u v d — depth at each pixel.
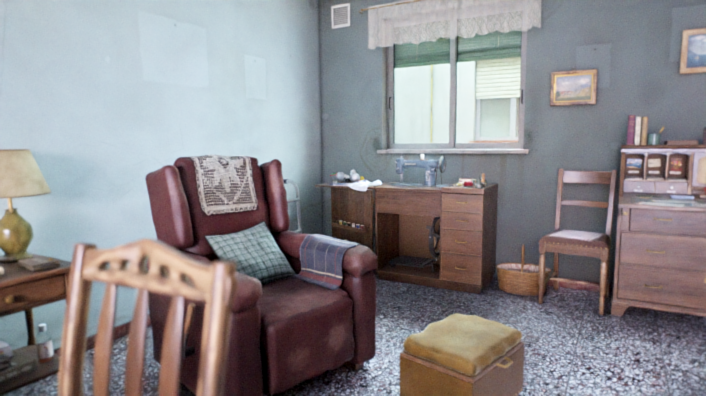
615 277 2.970
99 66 2.569
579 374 2.251
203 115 3.221
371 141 4.233
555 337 2.672
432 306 3.194
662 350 2.492
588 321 2.898
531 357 2.432
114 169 2.676
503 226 3.744
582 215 3.451
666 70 3.098
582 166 3.412
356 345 2.241
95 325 2.627
